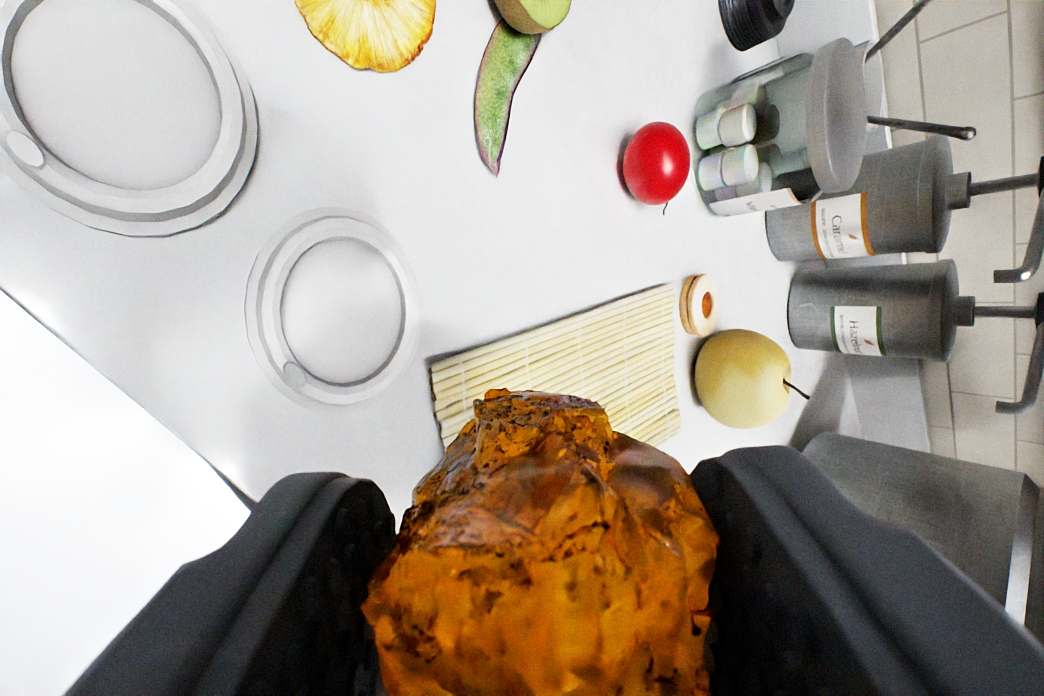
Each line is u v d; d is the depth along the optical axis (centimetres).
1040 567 38.3
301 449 21.4
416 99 24.2
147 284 17.6
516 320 29.2
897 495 46.9
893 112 48.5
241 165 18.6
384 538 6.0
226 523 28.1
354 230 20.8
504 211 28.2
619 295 35.4
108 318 17.0
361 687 5.1
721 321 45.6
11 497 22.4
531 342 28.8
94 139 15.7
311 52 20.9
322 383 20.3
